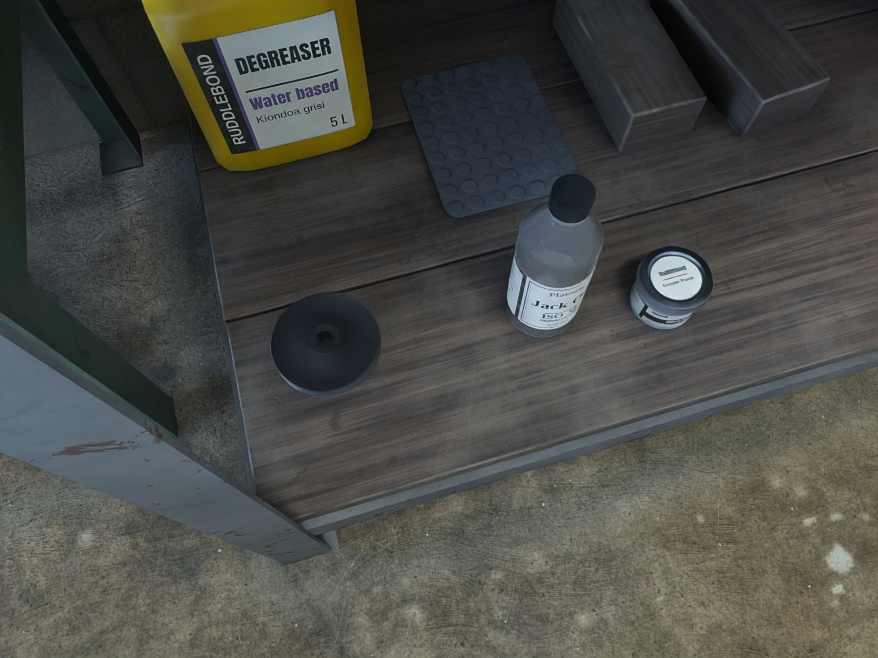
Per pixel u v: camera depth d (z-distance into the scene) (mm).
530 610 694
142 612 701
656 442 768
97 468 302
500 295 674
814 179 728
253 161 732
